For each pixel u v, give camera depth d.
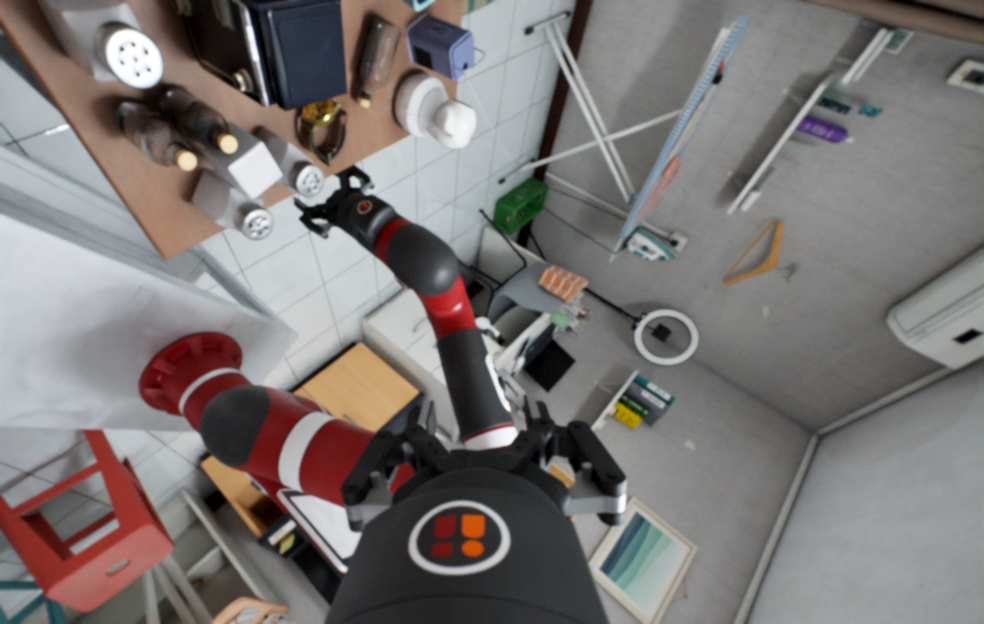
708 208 2.212
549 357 2.583
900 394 2.106
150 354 0.791
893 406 2.137
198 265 1.202
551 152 2.636
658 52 1.952
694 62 1.883
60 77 0.355
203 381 0.807
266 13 0.312
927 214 1.669
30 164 0.817
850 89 1.608
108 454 1.349
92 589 1.236
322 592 1.834
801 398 2.495
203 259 1.209
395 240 0.635
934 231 1.685
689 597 2.038
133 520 1.240
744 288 2.335
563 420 2.553
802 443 2.530
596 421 2.328
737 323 2.486
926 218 1.678
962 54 1.388
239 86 0.370
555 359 2.587
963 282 1.619
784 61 1.685
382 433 0.249
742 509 2.290
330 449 0.517
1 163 0.778
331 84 0.382
